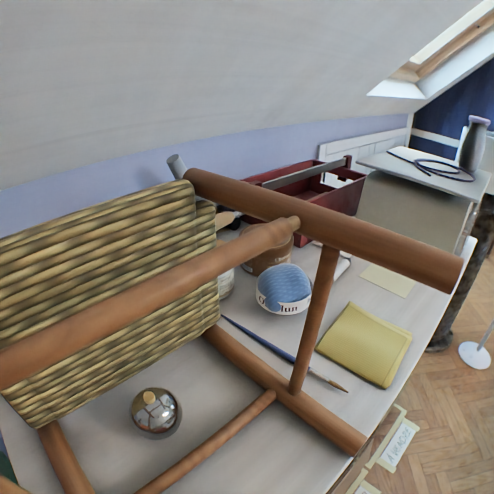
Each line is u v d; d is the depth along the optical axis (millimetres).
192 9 314
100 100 386
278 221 233
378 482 805
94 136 455
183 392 364
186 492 259
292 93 680
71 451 267
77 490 225
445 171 581
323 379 376
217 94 535
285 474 278
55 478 251
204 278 186
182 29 340
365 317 469
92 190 546
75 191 522
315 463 287
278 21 408
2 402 317
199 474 276
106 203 253
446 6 535
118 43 308
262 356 418
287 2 372
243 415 318
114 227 254
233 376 388
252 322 474
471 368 1164
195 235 328
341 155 1139
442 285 188
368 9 461
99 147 492
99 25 269
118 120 453
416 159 645
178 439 310
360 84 816
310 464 286
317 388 372
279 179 667
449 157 1583
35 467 256
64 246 227
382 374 372
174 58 386
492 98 1282
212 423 329
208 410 344
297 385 325
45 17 221
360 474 835
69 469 242
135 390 362
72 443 290
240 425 310
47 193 485
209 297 386
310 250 656
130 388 363
